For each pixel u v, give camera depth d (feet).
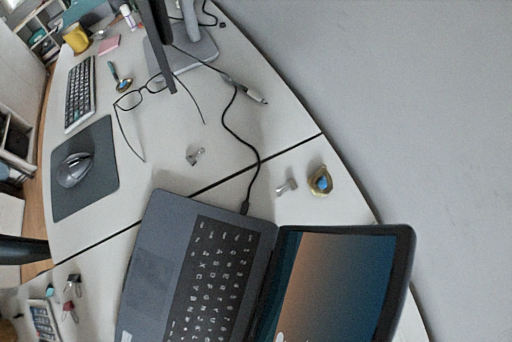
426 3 0.348
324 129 1.347
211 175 1.143
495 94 0.295
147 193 1.106
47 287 0.830
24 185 3.540
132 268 0.921
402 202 0.904
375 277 0.378
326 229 0.631
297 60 1.213
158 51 0.692
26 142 3.538
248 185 1.126
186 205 1.037
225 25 1.579
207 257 0.954
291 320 0.584
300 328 0.523
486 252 0.447
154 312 0.850
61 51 1.696
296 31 1.044
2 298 0.720
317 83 1.155
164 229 0.995
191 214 1.023
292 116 1.267
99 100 1.343
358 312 0.371
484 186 0.429
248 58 1.439
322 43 0.915
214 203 1.093
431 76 0.488
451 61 0.390
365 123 0.941
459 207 0.562
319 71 1.073
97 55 1.557
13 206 2.934
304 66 1.181
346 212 1.078
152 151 1.190
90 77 1.399
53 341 0.684
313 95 1.265
